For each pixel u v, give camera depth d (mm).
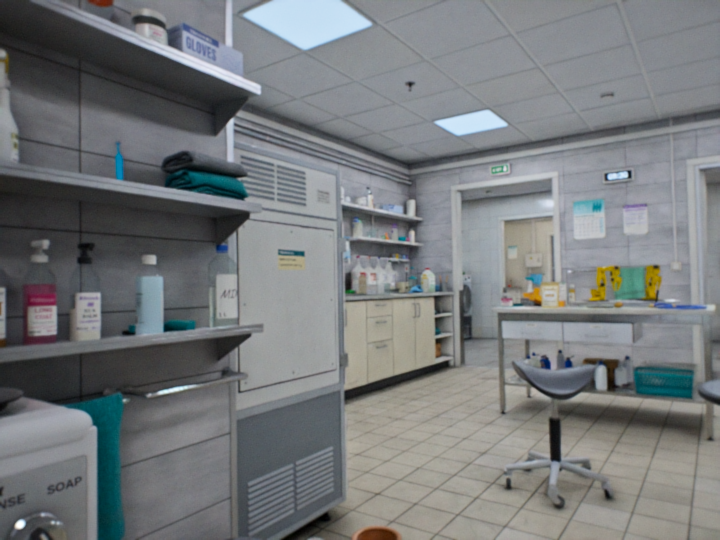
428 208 6392
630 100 4440
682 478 2536
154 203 1306
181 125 1496
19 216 1139
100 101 1299
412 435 3351
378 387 4889
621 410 3897
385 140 5492
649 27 3154
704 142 4759
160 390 1300
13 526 427
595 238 5285
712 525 2045
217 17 1619
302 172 2018
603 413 3818
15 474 432
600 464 2752
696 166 4793
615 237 5178
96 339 1088
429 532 2031
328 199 2152
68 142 1231
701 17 3046
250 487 1748
